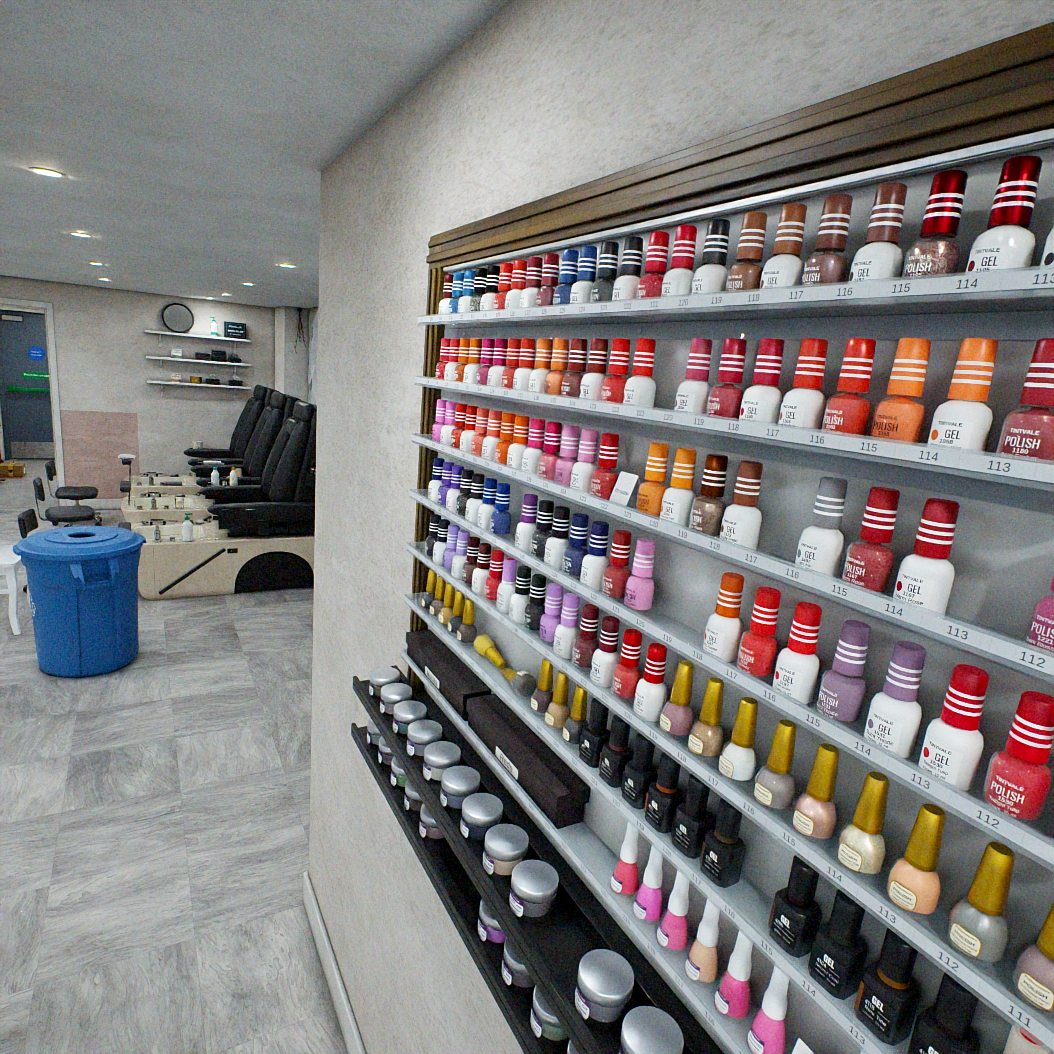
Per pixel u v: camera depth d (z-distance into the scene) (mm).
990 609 397
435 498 1063
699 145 567
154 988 1946
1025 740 356
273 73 1176
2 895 2217
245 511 4938
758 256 508
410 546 1118
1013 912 393
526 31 845
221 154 1702
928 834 404
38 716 3261
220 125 1478
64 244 3726
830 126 461
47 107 1462
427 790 946
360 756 1649
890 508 421
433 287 1069
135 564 3761
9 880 2280
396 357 1313
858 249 461
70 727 3194
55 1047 1761
